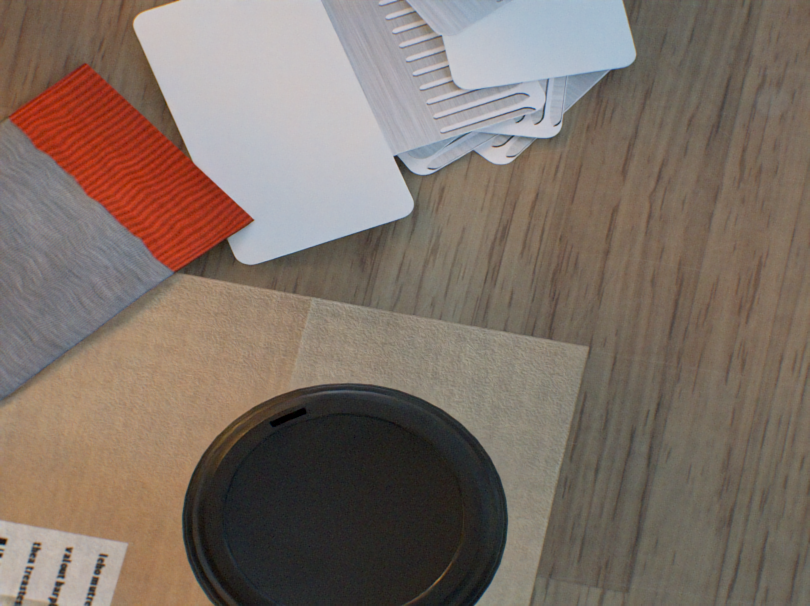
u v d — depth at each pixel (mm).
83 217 483
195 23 498
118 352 476
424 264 486
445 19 497
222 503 359
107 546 465
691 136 494
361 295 484
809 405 479
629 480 474
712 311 484
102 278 477
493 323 483
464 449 364
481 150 493
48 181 487
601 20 499
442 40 497
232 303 479
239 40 496
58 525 466
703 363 481
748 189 491
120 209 485
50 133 490
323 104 492
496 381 475
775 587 468
